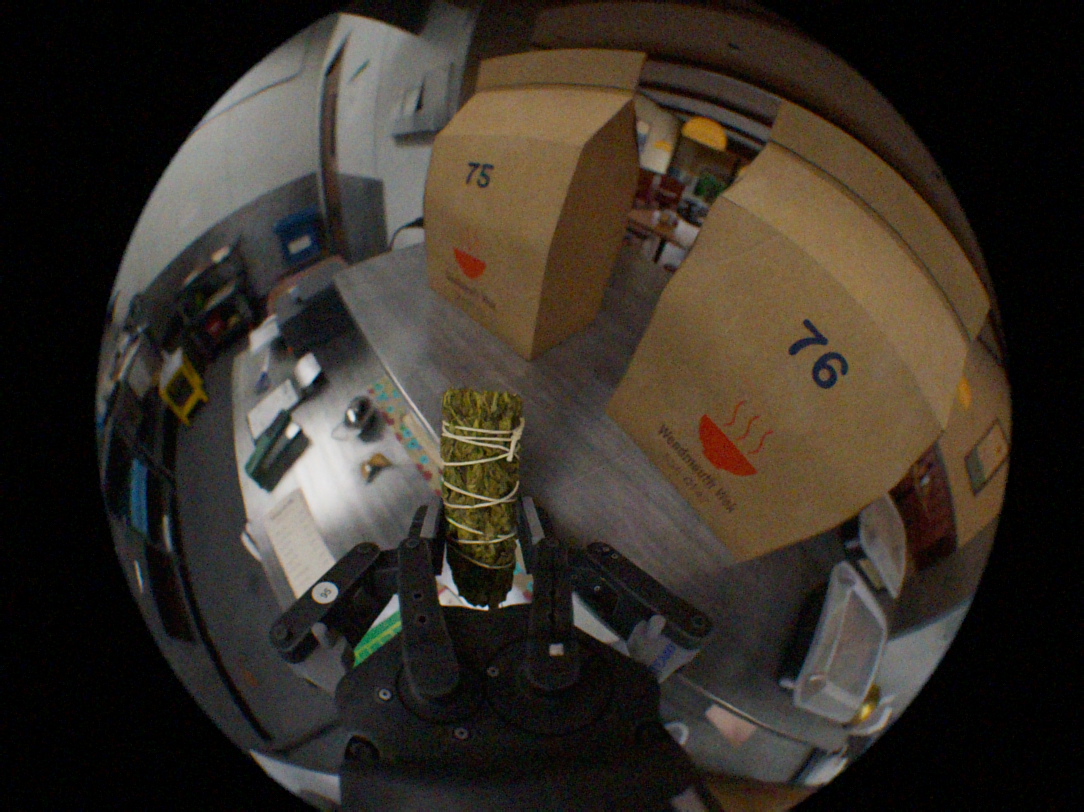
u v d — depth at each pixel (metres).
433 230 0.267
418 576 0.072
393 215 0.615
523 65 0.122
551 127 0.142
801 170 0.082
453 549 0.118
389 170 0.503
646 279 0.479
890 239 0.054
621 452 0.252
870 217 0.060
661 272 0.520
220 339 1.203
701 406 0.182
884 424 0.080
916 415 0.060
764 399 0.140
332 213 1.407
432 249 0.292
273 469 0.342
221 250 0.885
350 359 0.517
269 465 0.339
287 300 0.435
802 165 0.080
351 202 0.847
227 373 1.239
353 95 0.375
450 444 0.120
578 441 0.250
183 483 0.671
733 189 0.110
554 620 0.063
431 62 0.198
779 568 0.202
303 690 0.460
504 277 0.243
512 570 0.132
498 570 0.121
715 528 0.214
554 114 0.140
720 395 0.165
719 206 0.118
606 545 0.106
